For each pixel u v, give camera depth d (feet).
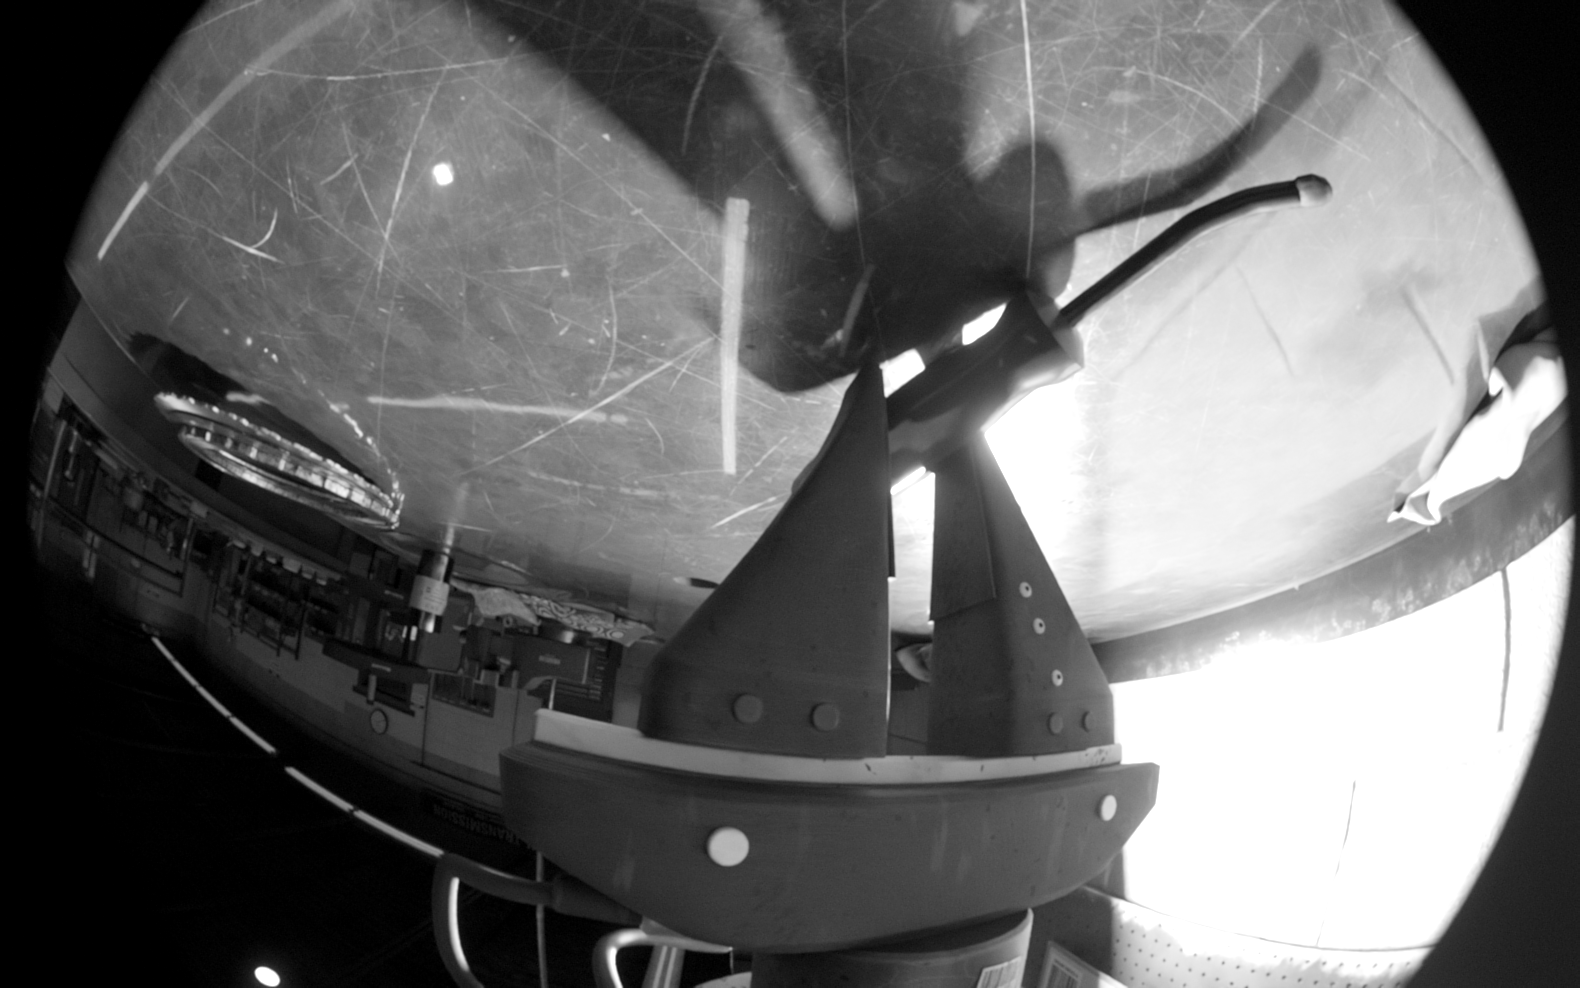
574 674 3.075
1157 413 0.426
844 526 0.292
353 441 0.640
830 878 0.181
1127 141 0.186
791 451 0.591
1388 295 0.166
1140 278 0.247
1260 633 1.197
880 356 0.413
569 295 0.356
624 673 16.320
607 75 0.185
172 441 1.617
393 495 0.909
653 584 1.453
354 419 0.562
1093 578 1.047
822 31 0.165
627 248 0.312
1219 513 0.636
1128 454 0.511
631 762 0.217
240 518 2.693
